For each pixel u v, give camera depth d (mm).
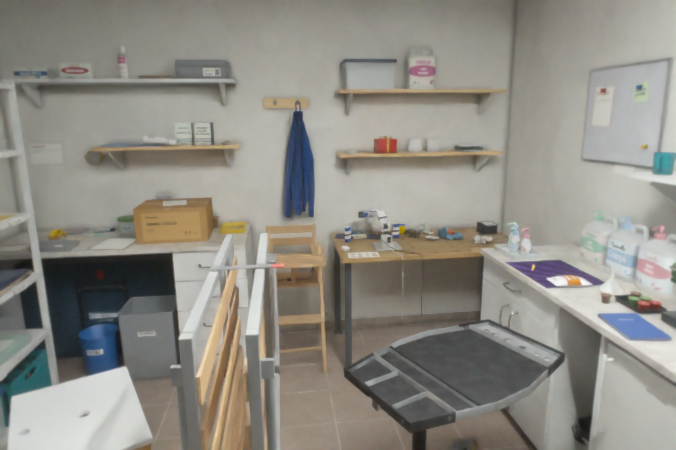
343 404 2759
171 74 3199
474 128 3557
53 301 3238
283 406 2745
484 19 3398
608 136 2489
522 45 3339
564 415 2180
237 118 3315
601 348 1774
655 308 1832
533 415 2282
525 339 1972
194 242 2964
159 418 2646
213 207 3422
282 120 3359
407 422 1431
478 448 2381
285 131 3377
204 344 3019
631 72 2311
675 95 2071
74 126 3186
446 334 2055
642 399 1578
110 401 1951
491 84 3504
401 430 2524
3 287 2347
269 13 3200
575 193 2800
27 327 3252
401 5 3303
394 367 1746
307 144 3277
